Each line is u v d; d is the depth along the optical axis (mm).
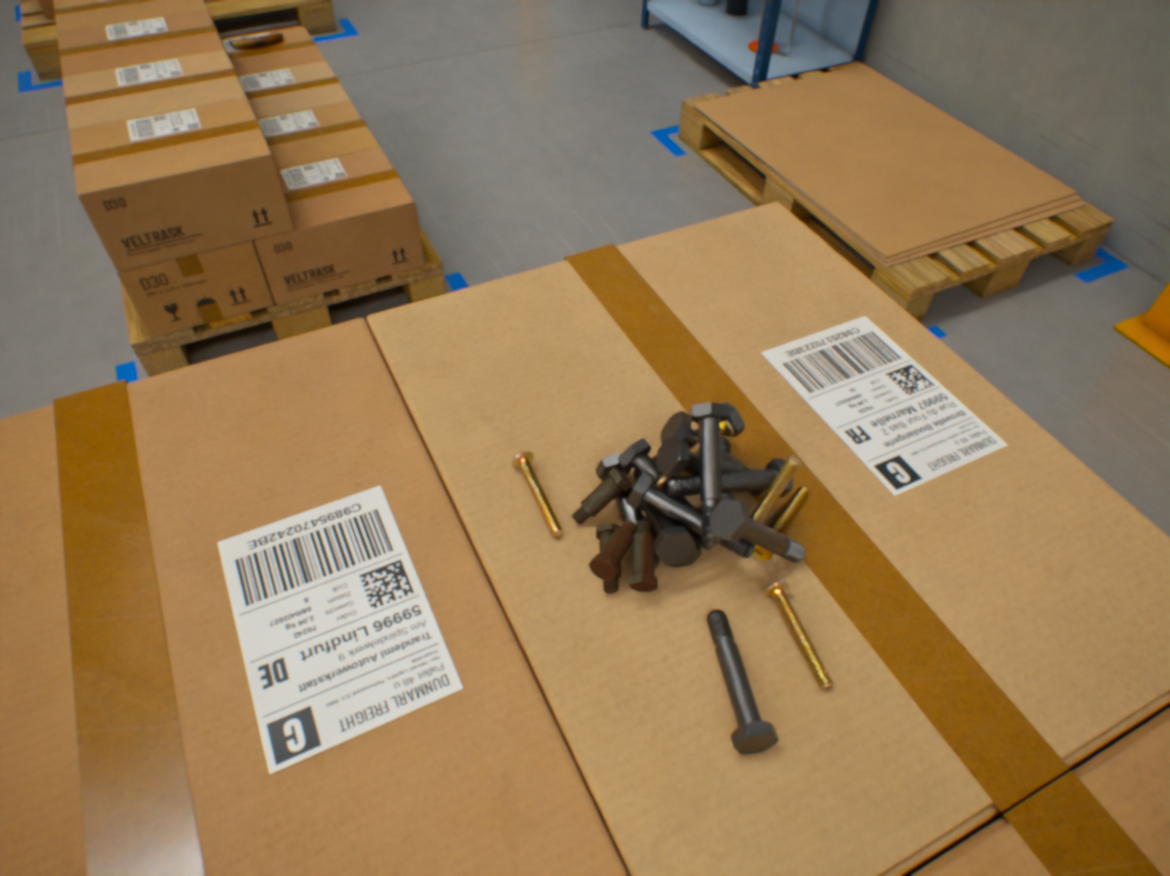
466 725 408
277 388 566
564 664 431
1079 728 413
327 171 2070
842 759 400
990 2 2594
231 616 446
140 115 1848
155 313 1879
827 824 379
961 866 368
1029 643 445
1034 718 416
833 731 409
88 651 430
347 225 1947
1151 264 2400
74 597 452
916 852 376
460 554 477
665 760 398
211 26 2192
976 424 556
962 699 422
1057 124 2524
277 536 482
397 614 448
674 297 645
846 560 479
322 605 451
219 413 549
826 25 3231
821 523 497
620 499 490
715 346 606
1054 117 2525
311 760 394
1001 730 411
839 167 2500
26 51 3039
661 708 416
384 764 394
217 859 364
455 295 641
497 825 376
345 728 405
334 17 3452
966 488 518
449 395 565
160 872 359
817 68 3065
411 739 402
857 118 2721
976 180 2465
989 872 367
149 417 545
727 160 2775
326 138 2186
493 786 388
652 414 557
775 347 605
